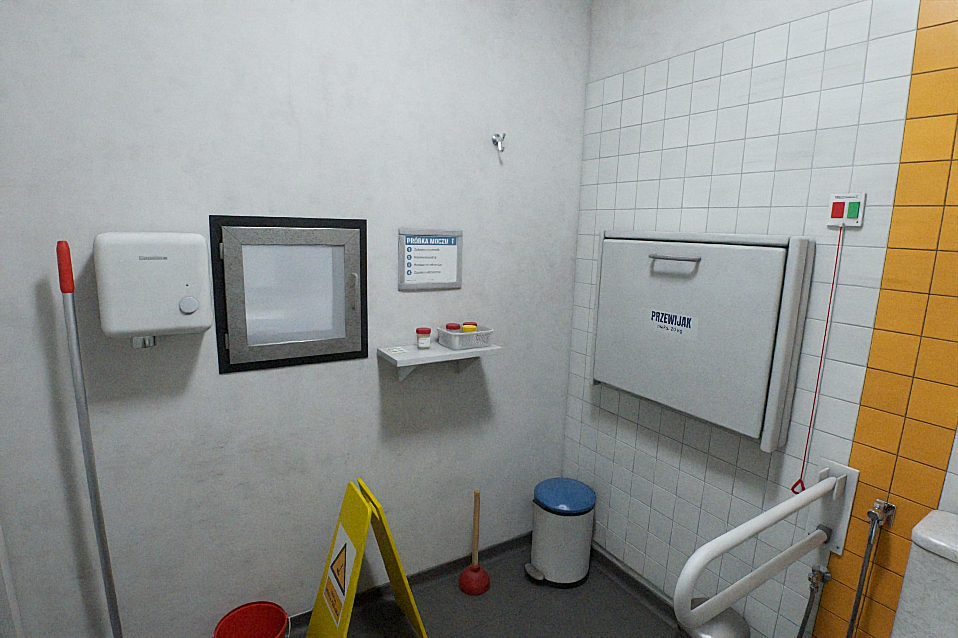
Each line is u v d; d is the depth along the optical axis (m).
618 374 1.786
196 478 1.447
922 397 1.114
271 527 1.594
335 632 1.474
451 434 1.908
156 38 1.215
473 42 1.677
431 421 1.850
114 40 1.171
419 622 1.560
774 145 1.364
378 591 1.851
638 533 1.897
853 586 1.260
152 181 1.267
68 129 1.155
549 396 2.146
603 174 1.922
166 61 1.236
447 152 1.698
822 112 1.251
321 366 1.593
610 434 1.990
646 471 1.844
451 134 1.694
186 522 1.452
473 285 1.845
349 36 1.463
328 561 1.617
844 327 1.248
